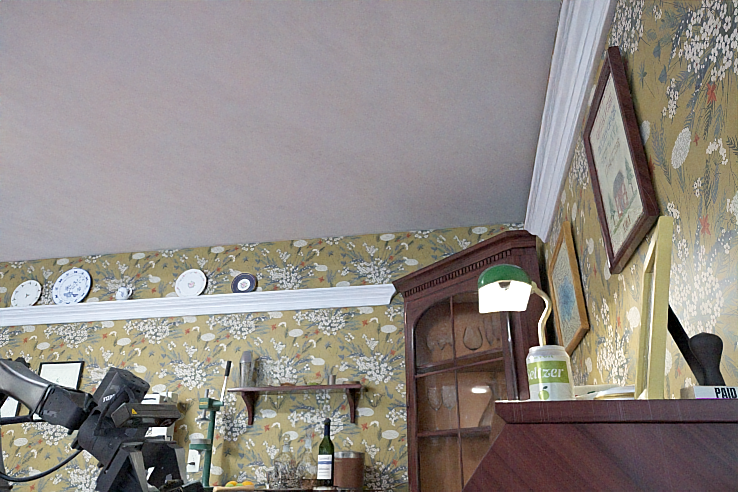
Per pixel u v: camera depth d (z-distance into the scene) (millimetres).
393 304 3186
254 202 2987
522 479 510
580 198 1621
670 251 618
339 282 3301
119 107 2218
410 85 2085
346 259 3349
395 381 3021
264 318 3307
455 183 2789
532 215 2245
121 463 831
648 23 972
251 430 3073
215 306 3361
